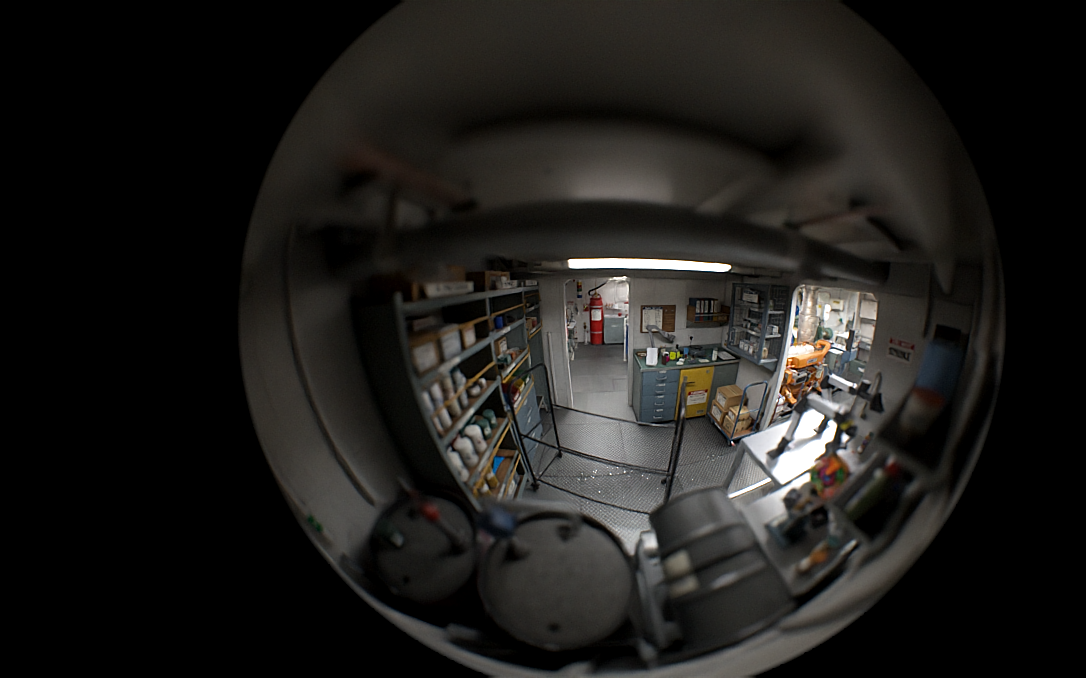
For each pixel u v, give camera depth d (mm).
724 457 1841
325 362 287
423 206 475
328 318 320
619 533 1093
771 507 584
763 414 1961
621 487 1576
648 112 254
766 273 1767
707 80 164
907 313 543
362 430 405
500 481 1090
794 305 1674
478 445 974
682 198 653
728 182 486
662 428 2470
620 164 444
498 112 211
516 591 262
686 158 397
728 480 1145
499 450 1403
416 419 582
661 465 1844
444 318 1191
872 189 247
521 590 272
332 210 140
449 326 865
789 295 1693
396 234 346
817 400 723
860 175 153
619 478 1688
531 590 283
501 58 109
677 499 584
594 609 246
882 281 626
